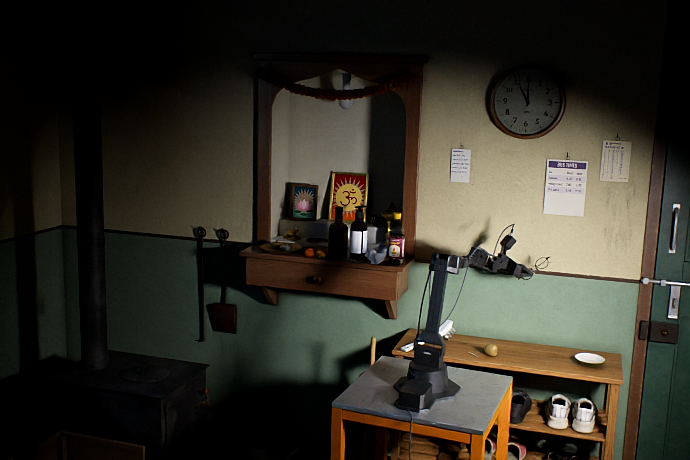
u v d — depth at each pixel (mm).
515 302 3128
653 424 3036
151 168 3528
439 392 2540
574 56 2910
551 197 3014
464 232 3144
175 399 3088
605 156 2929
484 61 3011
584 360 2927
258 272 3240
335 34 3170
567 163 2974
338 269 3130
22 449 3424
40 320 3634
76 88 3029
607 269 3000
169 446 3073
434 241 3188
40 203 3568
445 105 3083
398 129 3382
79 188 3101
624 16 2836
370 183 3460
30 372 3597
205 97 3390
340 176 3487
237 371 3566
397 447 3074
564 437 3158
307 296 3399
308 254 3165
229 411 3614
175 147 3474
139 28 3431
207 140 3421
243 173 3395
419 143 3123
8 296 3419
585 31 2884
